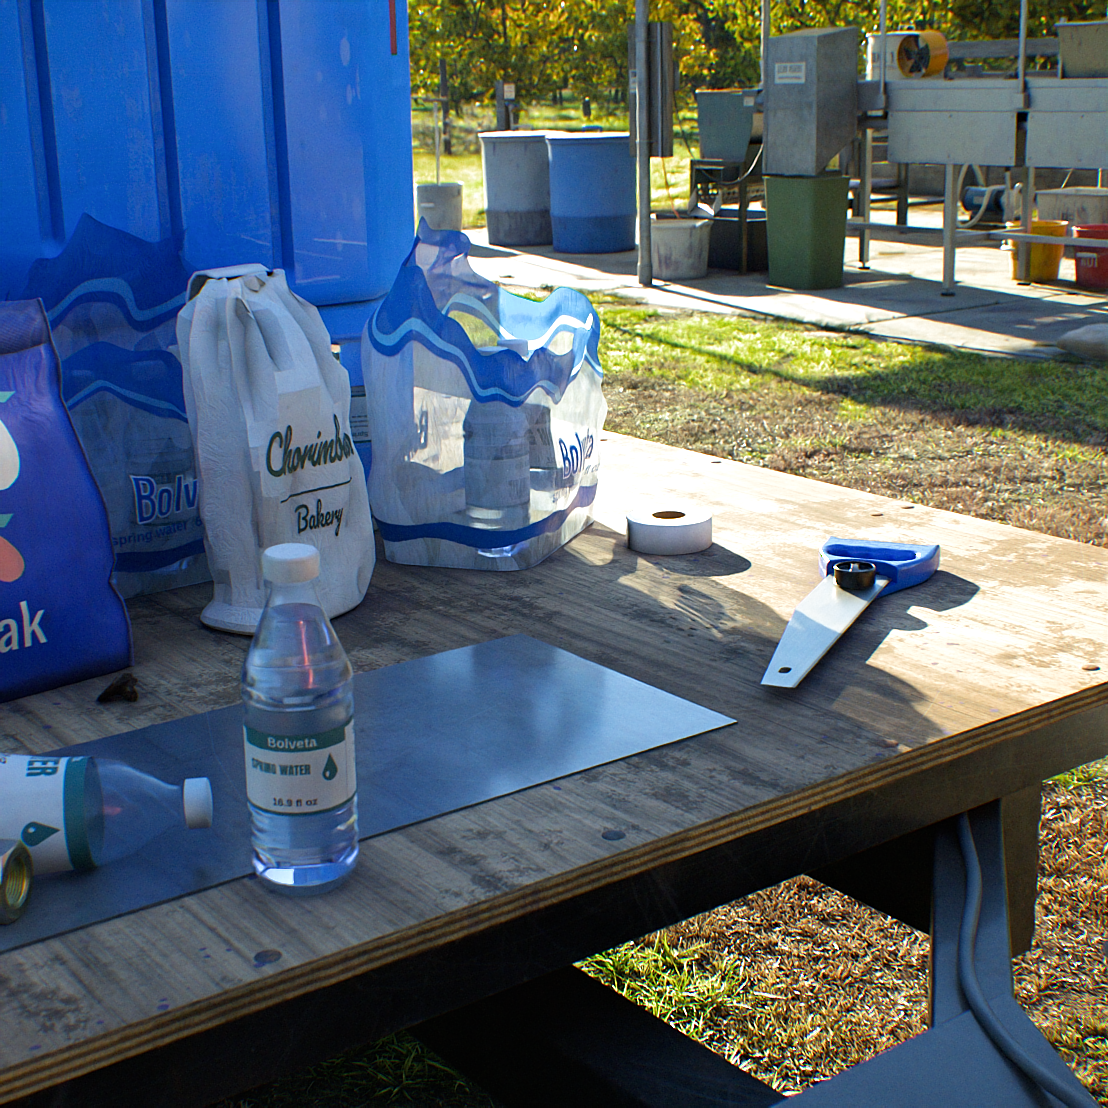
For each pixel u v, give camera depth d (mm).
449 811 1132
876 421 5172
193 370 1472
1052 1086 929
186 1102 925
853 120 8235
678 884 1112
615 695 1333
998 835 1274
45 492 1349
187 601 1610
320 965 954
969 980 1051
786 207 8337
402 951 985
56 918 1001
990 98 7599
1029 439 4897
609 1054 1124
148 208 1762
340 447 1529
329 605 1531
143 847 1090
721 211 9886
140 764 1223
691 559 1703
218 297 1480
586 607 1560
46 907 1014
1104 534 3929
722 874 1134
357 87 1872
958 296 7977
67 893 1031
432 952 1004
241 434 1464
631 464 2118
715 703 1316
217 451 1481
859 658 1407
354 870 1056
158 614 1573
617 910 1085
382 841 1095
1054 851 2351
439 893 1023
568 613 1544
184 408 1609
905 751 1215
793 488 1976
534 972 1054
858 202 11205
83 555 1376
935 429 5053
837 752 1217
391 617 1546
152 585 1653
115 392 1564
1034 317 7272
